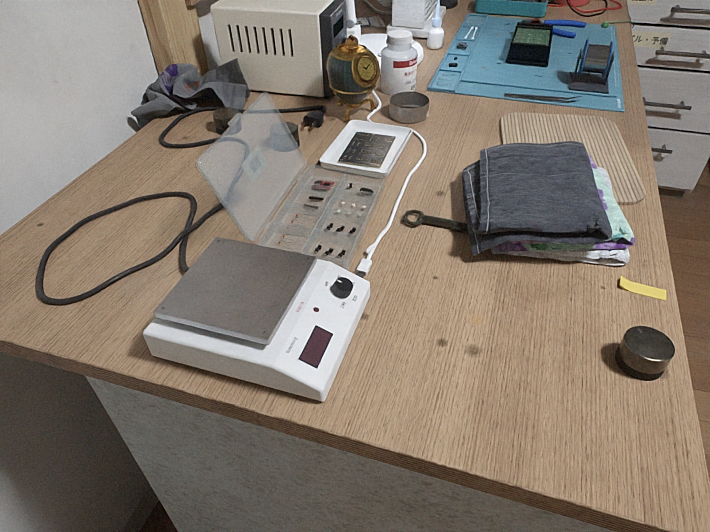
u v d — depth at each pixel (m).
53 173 0.700
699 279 1.585
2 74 0.608
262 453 0.502
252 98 0.853
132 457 0.998
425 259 0.552
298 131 0.767
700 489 0.367
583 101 0.816
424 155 0.703
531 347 0.462
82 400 0.838
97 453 0.898
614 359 0.451
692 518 0.353
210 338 0.429
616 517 0.357
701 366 1.349
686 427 0.403
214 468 0.563
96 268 0.551
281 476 0.523
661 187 1.865
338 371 0.447
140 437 0.571
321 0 0.803
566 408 0.416
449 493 0.439
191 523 0.713
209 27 0.967
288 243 0.576
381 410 0.418
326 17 0.761
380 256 0.557
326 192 0.648
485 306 0.500
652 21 1.539
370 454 0.407
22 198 0.663
